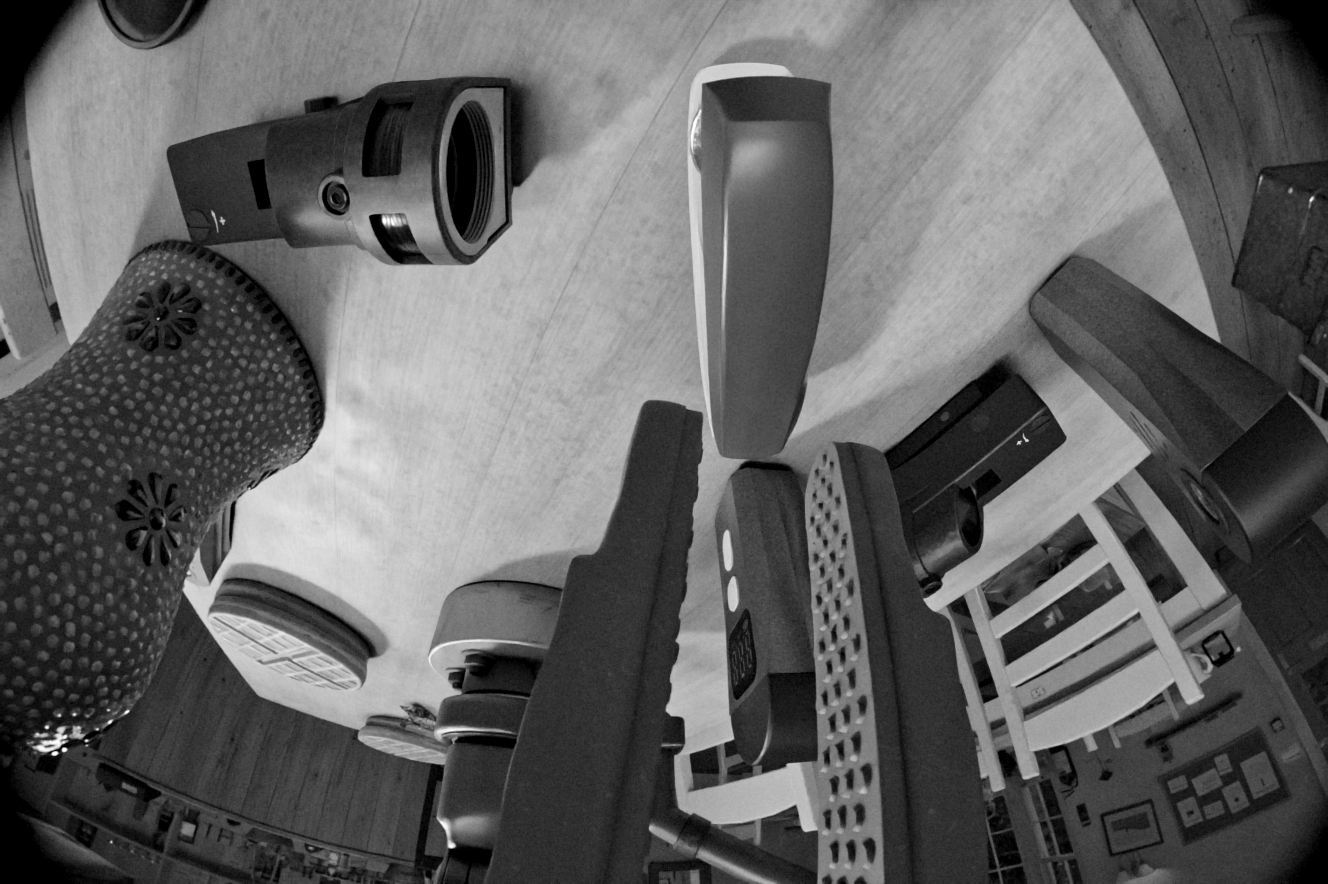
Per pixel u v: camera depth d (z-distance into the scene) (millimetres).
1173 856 1681
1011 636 2442
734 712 179
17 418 65
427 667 429
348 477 232
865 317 179
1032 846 2884
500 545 277
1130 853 1967
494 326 177
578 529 267
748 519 207
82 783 1456
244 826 2033
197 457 130
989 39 103
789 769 633
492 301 169
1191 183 670
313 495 242
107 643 78
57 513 69
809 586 180
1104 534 680
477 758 238
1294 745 1304
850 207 149
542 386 198
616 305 174
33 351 187
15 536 55
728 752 3921
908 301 174
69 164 89
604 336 183
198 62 86
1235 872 1235
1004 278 165
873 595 58
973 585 345
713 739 812
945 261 161
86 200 103
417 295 164
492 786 227
